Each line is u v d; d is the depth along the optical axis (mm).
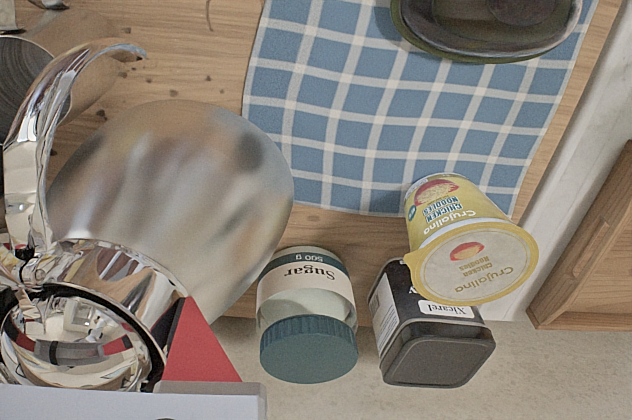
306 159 430
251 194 219
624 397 533
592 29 374
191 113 236
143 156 200
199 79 384
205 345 140
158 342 150
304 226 472
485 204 382
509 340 601
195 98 393
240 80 387
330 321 397
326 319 396
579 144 459
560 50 381
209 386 117
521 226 518
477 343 414
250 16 358
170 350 135
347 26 365
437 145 428
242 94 394
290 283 427
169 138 213
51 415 87
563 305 520
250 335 545
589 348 606
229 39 367
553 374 556
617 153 467
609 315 589
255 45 369
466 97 404
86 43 181
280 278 438
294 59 378
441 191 407
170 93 389
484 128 421
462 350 419
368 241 487
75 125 399
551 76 394
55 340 141
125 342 149
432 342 410
